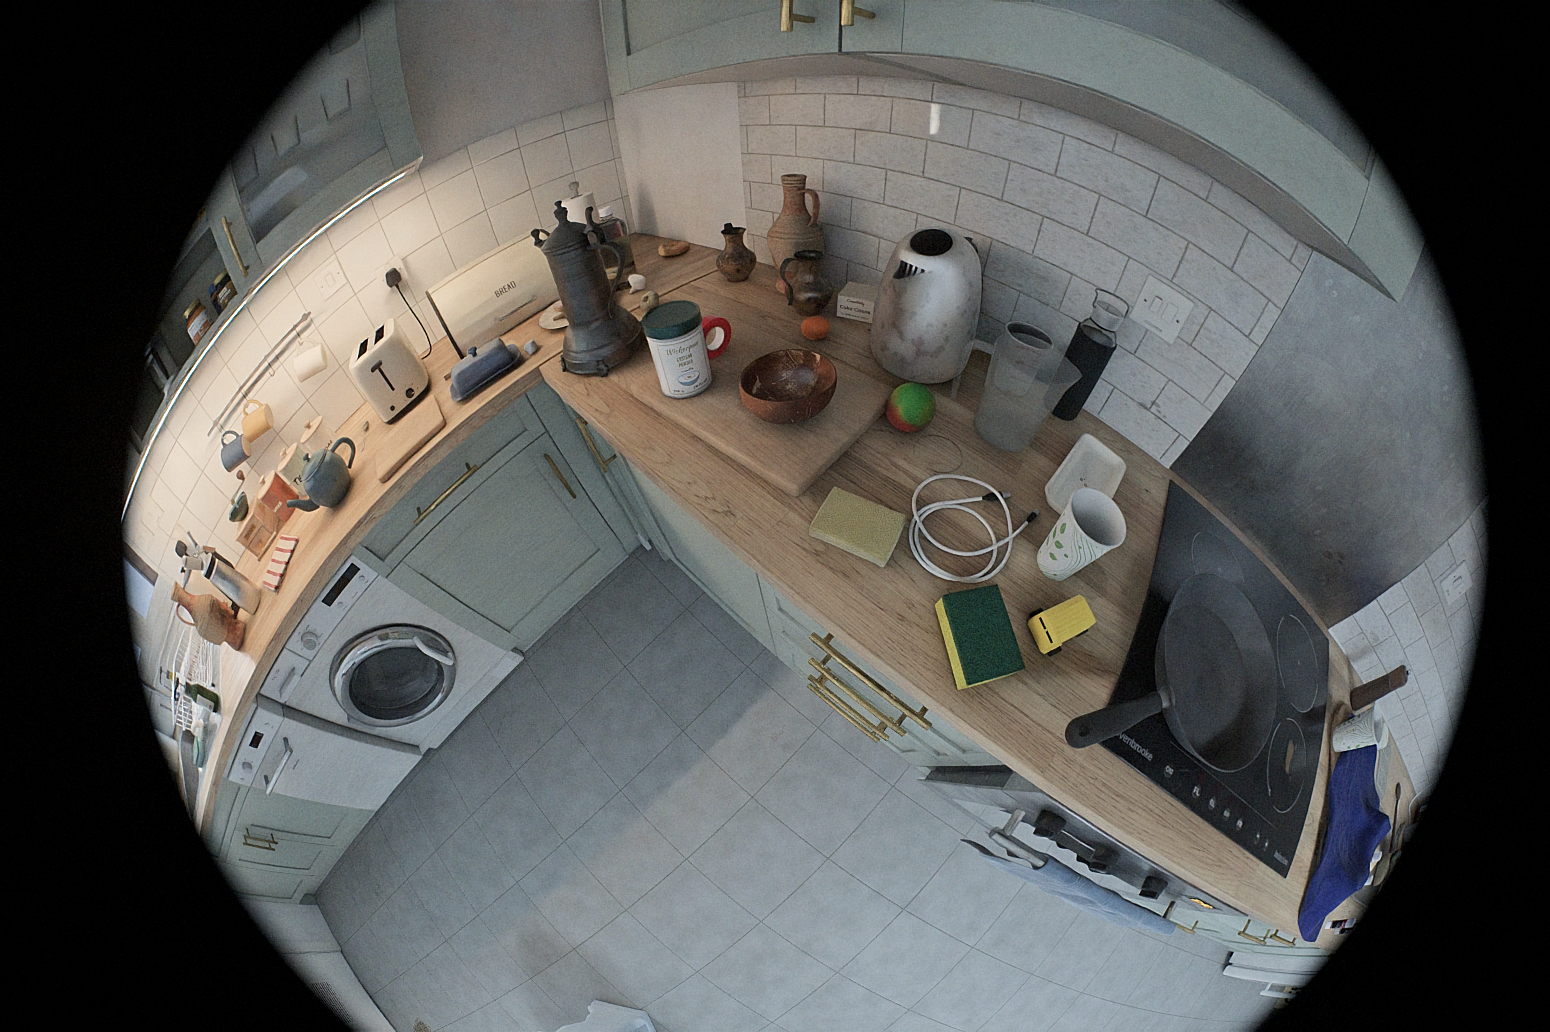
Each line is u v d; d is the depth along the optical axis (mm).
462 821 879
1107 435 606
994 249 560
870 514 484
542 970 606
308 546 464
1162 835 267
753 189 772
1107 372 564
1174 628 402
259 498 399
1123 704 302
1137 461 575
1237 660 363
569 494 1032
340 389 635
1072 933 701
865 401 592
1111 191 353
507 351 695
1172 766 308
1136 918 306
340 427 684
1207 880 208
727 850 959
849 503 492
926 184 545
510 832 899
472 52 300
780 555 479
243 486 399
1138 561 469
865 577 464
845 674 736
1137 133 228
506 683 1196
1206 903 227
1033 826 486
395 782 799
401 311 697
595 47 538
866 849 964
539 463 896
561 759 1073
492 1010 407
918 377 624
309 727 458
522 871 826
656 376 631
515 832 903
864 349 704
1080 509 426
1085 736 277
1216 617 403
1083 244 447
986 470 552
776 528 499
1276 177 77
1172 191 283
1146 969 500
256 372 340
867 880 907
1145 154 272
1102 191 363
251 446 398
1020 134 376
